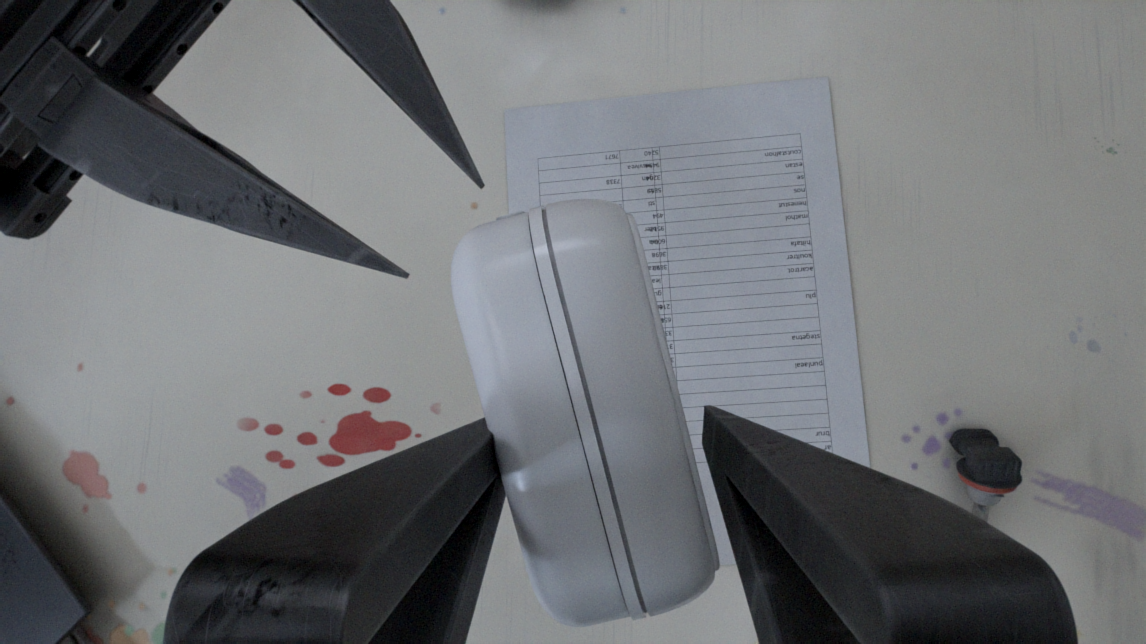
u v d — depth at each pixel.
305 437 0.428
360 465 0.423
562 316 0.116
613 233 0.118
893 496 0.088
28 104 0.147
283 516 0.083
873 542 0.075
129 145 0.143
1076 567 0.374
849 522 0.081
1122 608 0.369
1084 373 0.385
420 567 0.089
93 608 0.431
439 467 0.103
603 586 0.122
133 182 0.145
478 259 0.119
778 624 0.103
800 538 0.089
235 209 0.151
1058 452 0.381
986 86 0.409
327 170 0.448
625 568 0.120
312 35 0.461
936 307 0.397
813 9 0.426
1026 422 0.385
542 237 0.118
